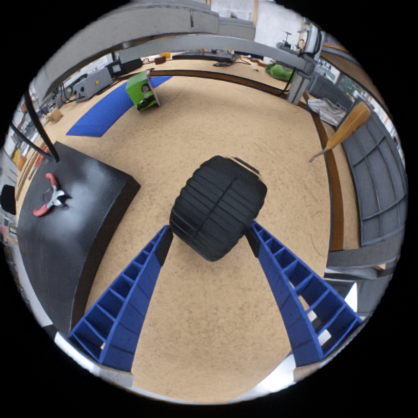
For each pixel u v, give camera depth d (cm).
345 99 24.0
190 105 24.1
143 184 16.2
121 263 12.2
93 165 14.2
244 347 8.1
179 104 24.5
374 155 9.7
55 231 10.3
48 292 6.3
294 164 17.8
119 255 12.5
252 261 12.5
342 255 11.5
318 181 16.6
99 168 13.9
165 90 28.5
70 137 23.1
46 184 13.4
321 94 32.2
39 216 10.9
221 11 123.9
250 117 22.5
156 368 6.2
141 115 23.2
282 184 16.2
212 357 7.7
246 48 13.9
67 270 8.6
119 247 12.9
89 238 10.4
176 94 26.9
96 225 11.0
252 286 11.4
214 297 11.0
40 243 9.1
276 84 34.9
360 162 14.6
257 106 24.8
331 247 14.7
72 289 7.7
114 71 42.1
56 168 14.7
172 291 11.3
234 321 9.8
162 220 14.3
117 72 42.9
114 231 13.4
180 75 33.9
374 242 8.1
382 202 7.4
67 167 14.5
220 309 10.5
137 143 19.5
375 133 7.9
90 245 10.1
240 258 12.6
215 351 8.1
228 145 19.0
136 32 5.4
